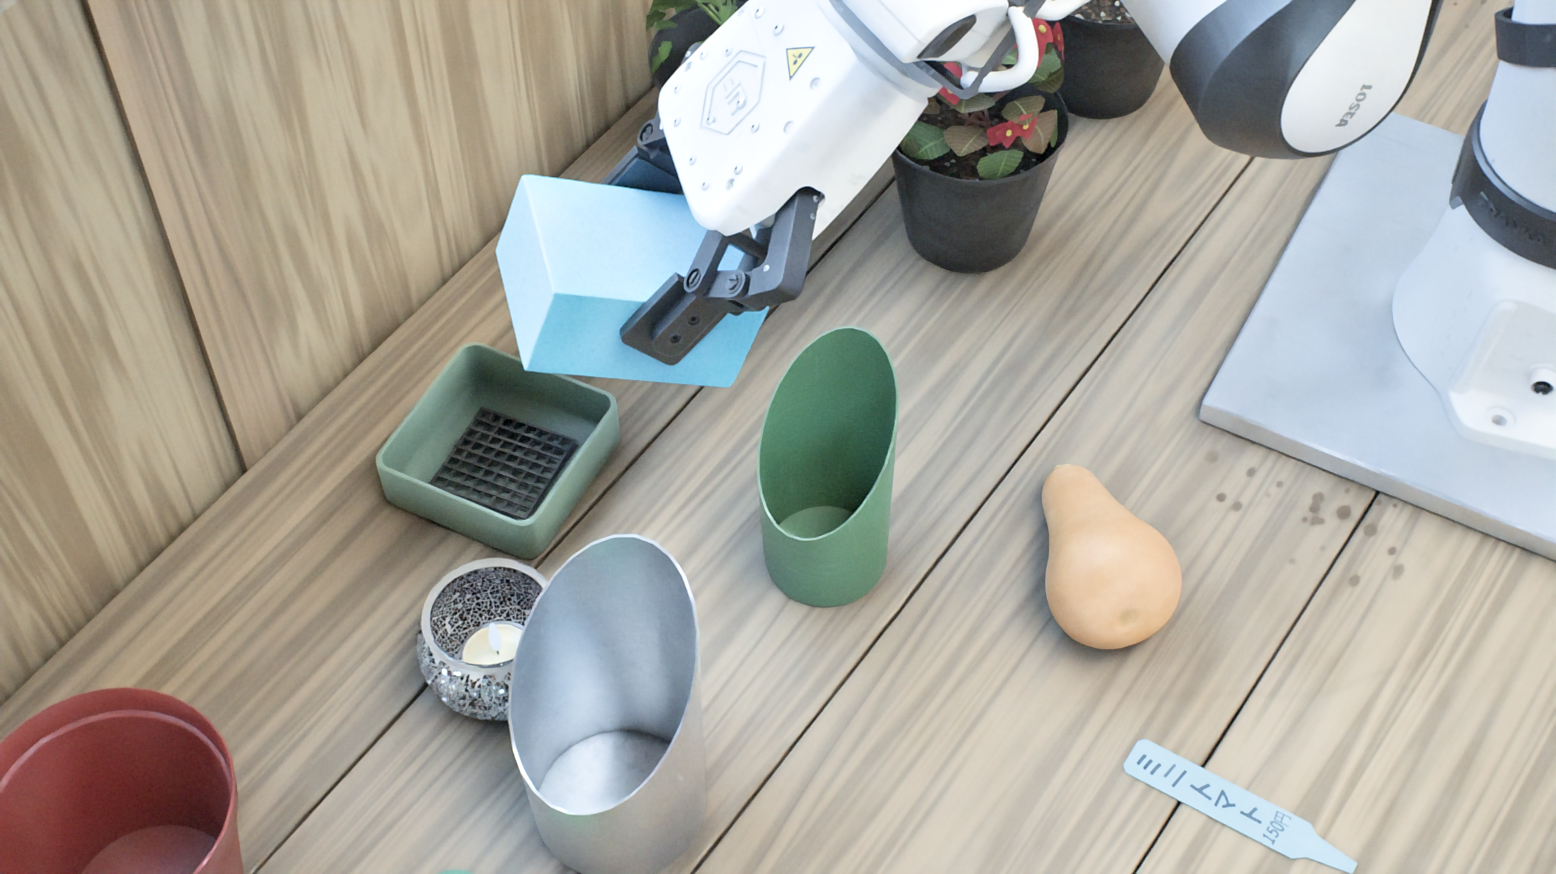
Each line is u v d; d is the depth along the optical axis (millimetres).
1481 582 1104
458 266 1264
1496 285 1096
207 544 1133
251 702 1071
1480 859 1004
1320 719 1054
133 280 1020
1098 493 1093
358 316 1198
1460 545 1119
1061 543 1064
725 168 862
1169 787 1030
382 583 1115
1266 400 1161
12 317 960
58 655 1090
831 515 1133
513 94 1230
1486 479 1125
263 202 1078
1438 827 1015
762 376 1200
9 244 937
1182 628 1089
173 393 1086
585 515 1146
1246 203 1280
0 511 1013
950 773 1039
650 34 1331
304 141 1084
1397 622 1089
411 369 1208
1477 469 1129
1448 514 1126
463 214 1243
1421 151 1282
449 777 1042
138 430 1075
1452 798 1024
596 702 1029
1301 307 1203
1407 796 1026
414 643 1091
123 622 1102
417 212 1201
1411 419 1151
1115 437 1168
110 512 1086
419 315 1234
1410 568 1110
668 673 995
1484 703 1058
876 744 1050
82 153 951
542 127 1273
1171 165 1301
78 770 977
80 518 1067
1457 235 1123
